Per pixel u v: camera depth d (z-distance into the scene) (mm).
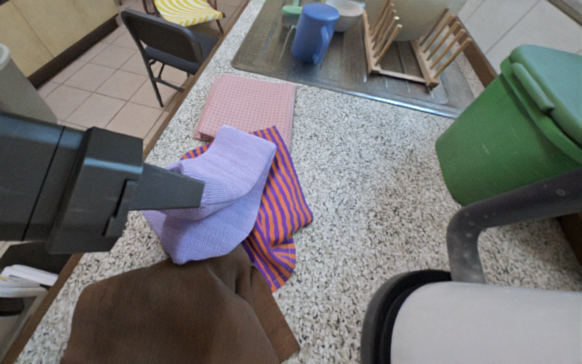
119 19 2307
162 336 192
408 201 290
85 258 236
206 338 182
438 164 328
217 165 274
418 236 264
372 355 183
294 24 546
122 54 1938
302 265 241
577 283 239
